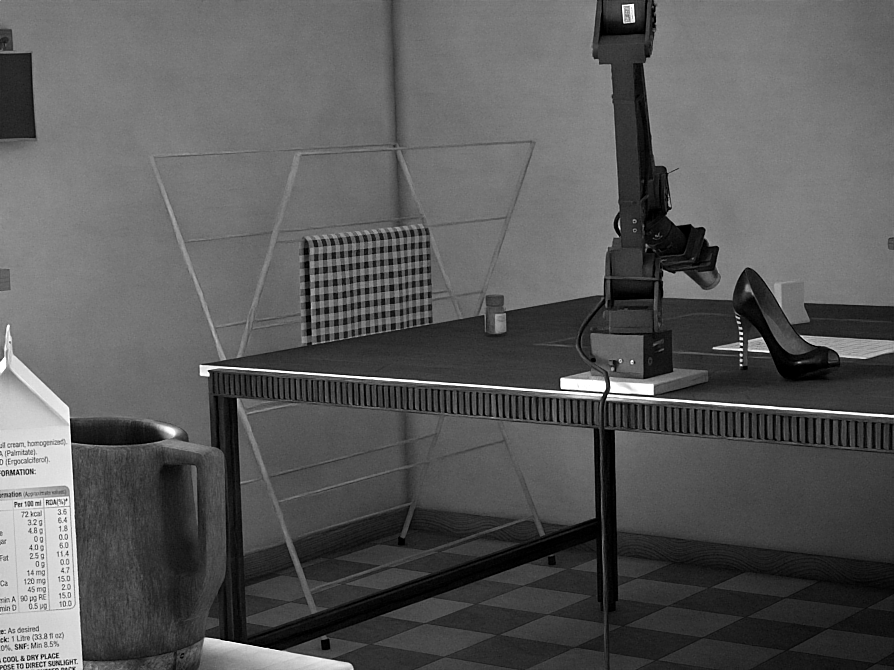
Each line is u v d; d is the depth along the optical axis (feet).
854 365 10.480
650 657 13.581
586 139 16.460
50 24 14.264
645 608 14.899
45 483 4.048
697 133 15.843
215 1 15.656
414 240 15.205
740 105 15.591
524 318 13.296
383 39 17.418
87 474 4.459
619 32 9.654
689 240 11.020
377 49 17.355
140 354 15.140
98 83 14.670
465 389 10.110
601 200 16.439
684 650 13.728
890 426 8.735
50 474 4.048
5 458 4.027
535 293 16.927
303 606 15.278
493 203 17.082
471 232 17.252
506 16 16.794
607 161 16.364
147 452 4.483
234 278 15.969
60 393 14.489
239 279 16.019
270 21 16.196
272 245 13.903
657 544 16.428
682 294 16.083
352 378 10.650
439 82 17.279
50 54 14.276
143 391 15.183
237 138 15.930
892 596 15.029
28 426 4.034
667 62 15.933
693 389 9.790
